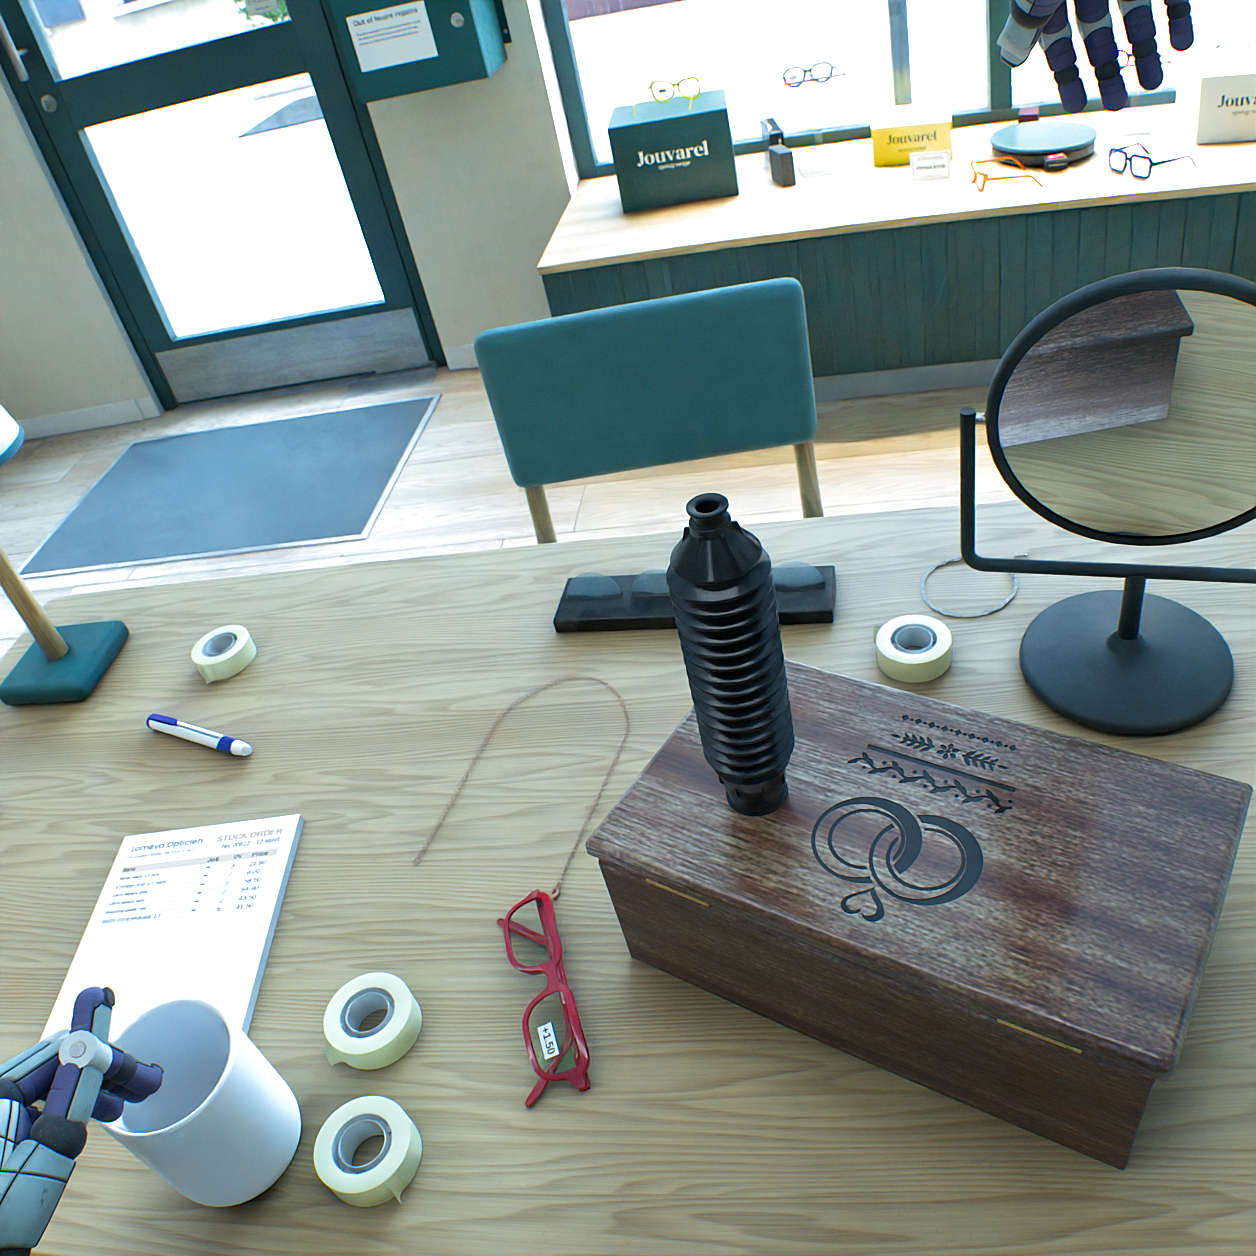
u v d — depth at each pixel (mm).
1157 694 685
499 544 2401
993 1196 478
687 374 1262
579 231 2586
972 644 779
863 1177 497
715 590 454
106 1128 478
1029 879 488
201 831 760
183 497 2899
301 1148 559
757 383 1270
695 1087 551
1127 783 520
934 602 824
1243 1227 443
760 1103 538
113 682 945
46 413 3459
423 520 2549
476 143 2775
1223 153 2299
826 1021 539
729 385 1271
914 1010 483
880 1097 528
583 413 1293
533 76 2649
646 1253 487
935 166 2437
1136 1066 415
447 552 2416
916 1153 501
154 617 1019
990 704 729
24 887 756
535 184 2837
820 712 601
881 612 827
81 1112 403
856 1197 490
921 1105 520
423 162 2820
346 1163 537
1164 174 2245
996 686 741
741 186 2648
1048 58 530
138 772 838
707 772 581
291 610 982
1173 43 502
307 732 839
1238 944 552
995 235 2298
